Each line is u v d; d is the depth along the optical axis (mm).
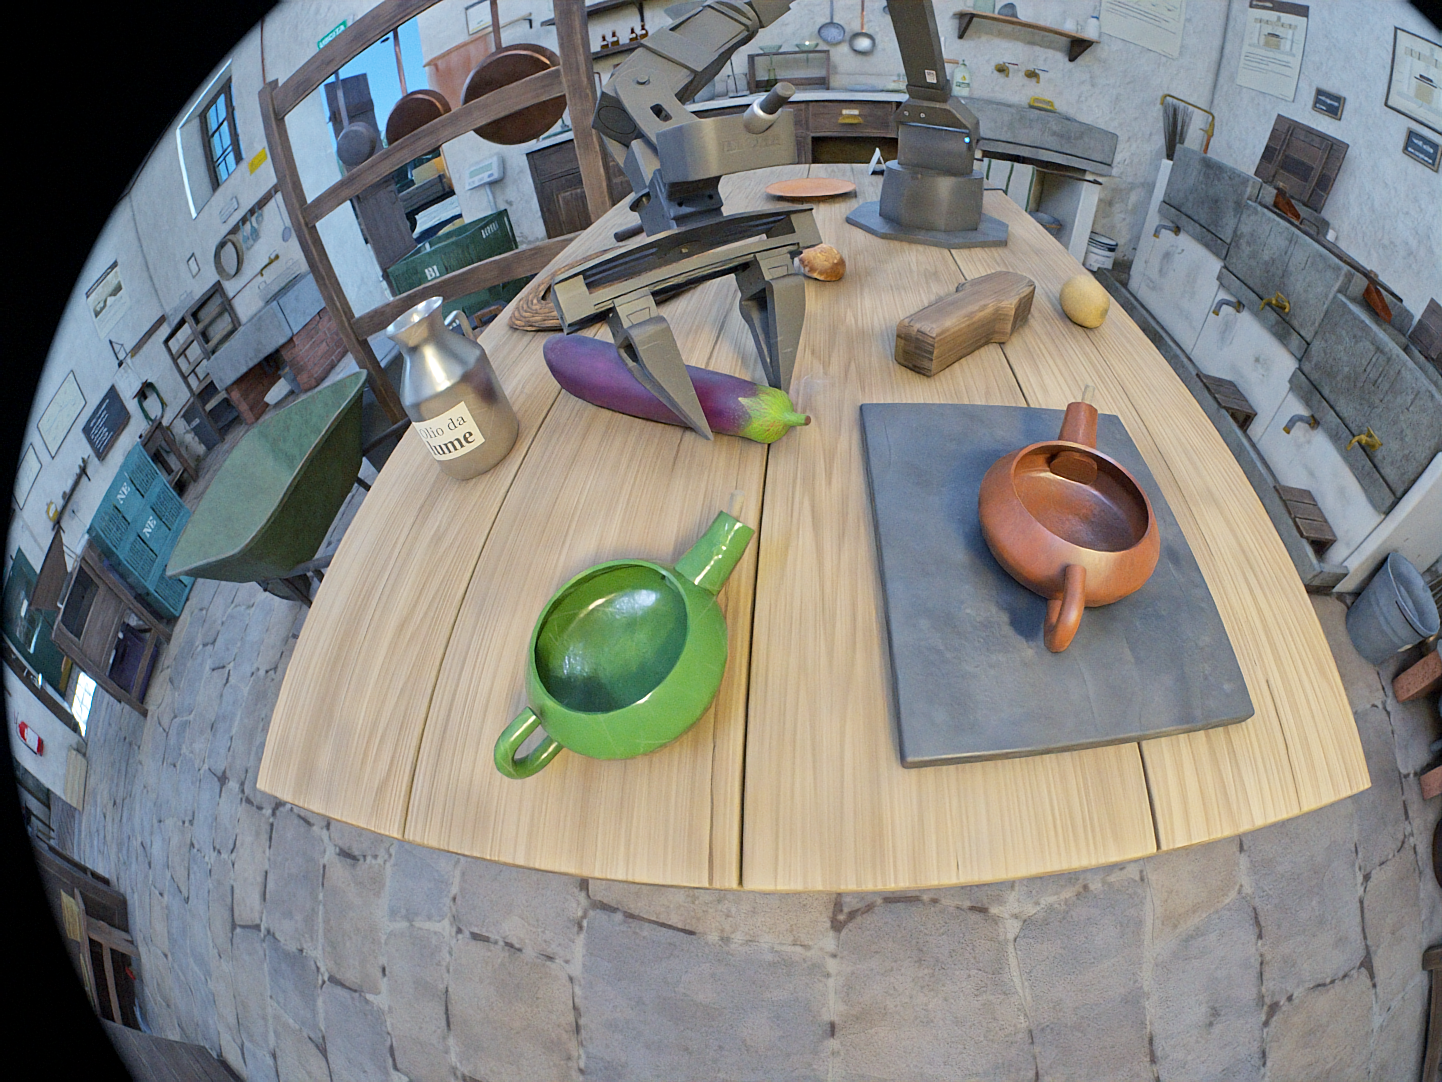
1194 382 1572
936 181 450
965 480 271
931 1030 719
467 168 1591
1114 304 441
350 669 222
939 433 291
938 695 209
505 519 276
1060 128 1418
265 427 832
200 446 1999
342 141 377
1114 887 838
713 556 214
